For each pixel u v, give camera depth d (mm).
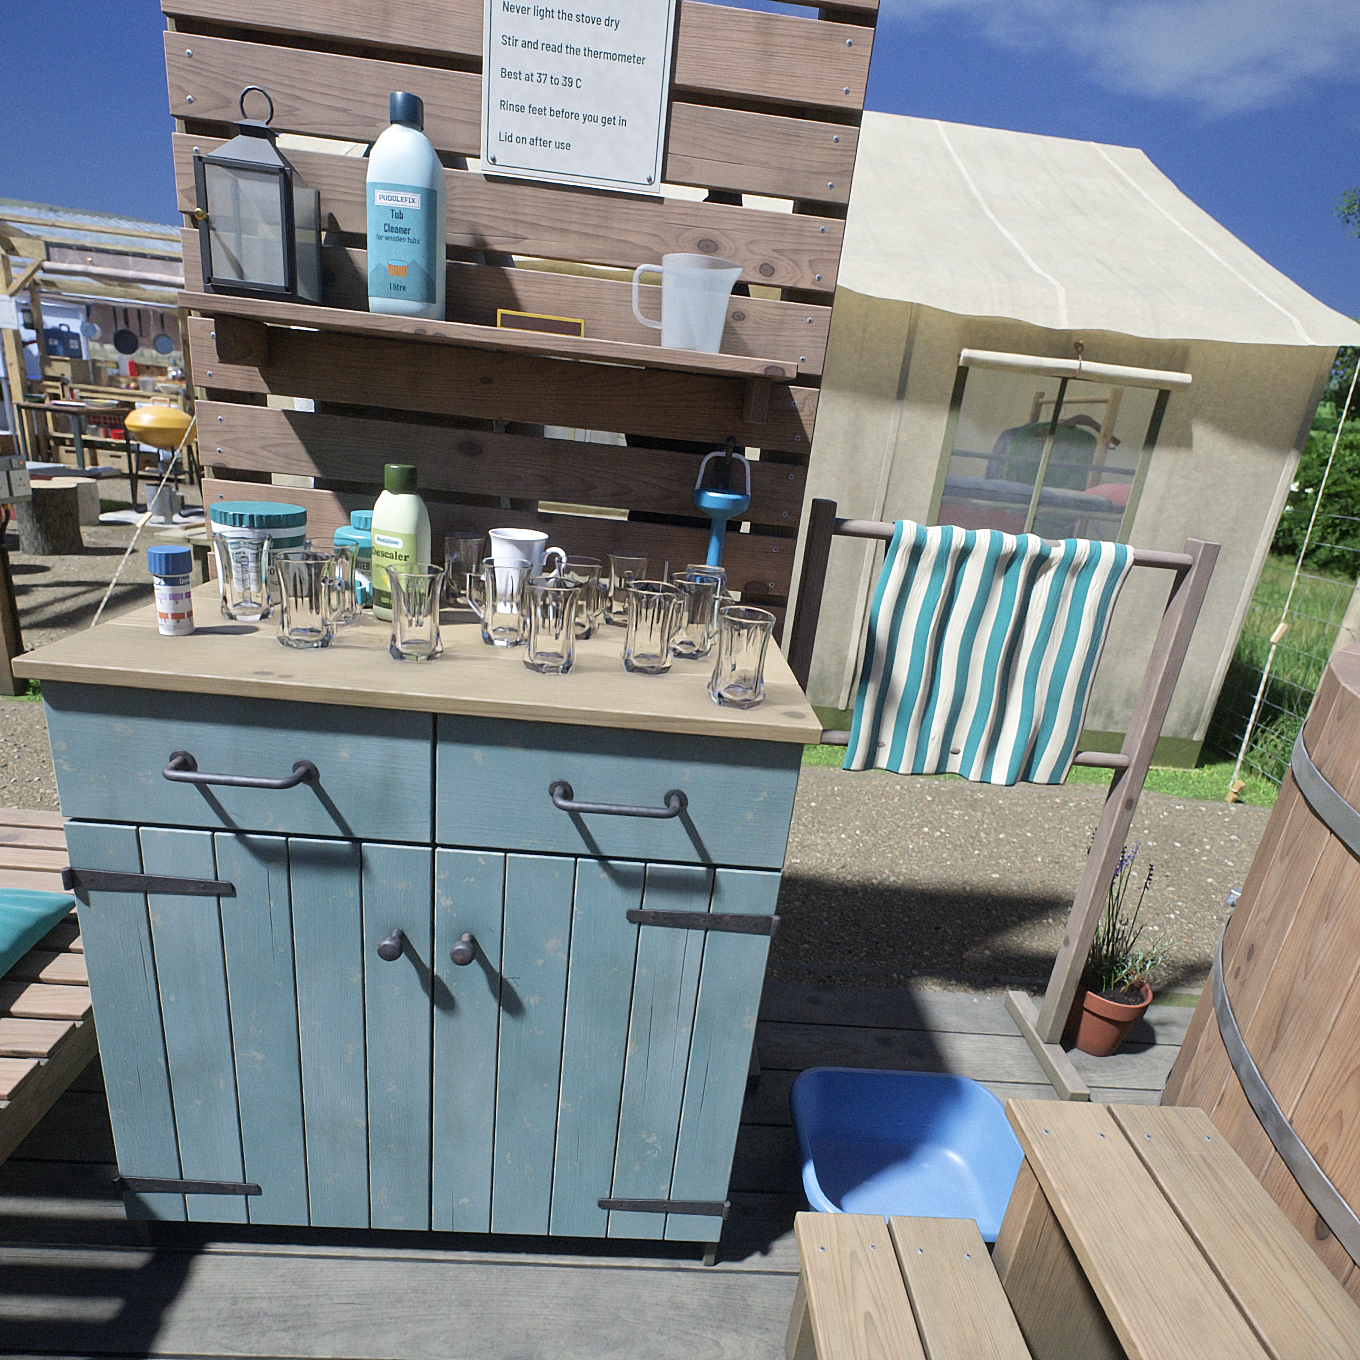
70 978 1138
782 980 1781
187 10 981
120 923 916
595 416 1153
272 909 917
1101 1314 1022
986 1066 1593
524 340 997
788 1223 1235
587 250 1083
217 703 834
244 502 1103
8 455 2597
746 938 955
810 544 1266
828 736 1384
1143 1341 727
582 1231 1103
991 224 3208
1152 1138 947
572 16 994
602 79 1017
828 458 2810
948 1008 1745
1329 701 1048
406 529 1005
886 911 2084
